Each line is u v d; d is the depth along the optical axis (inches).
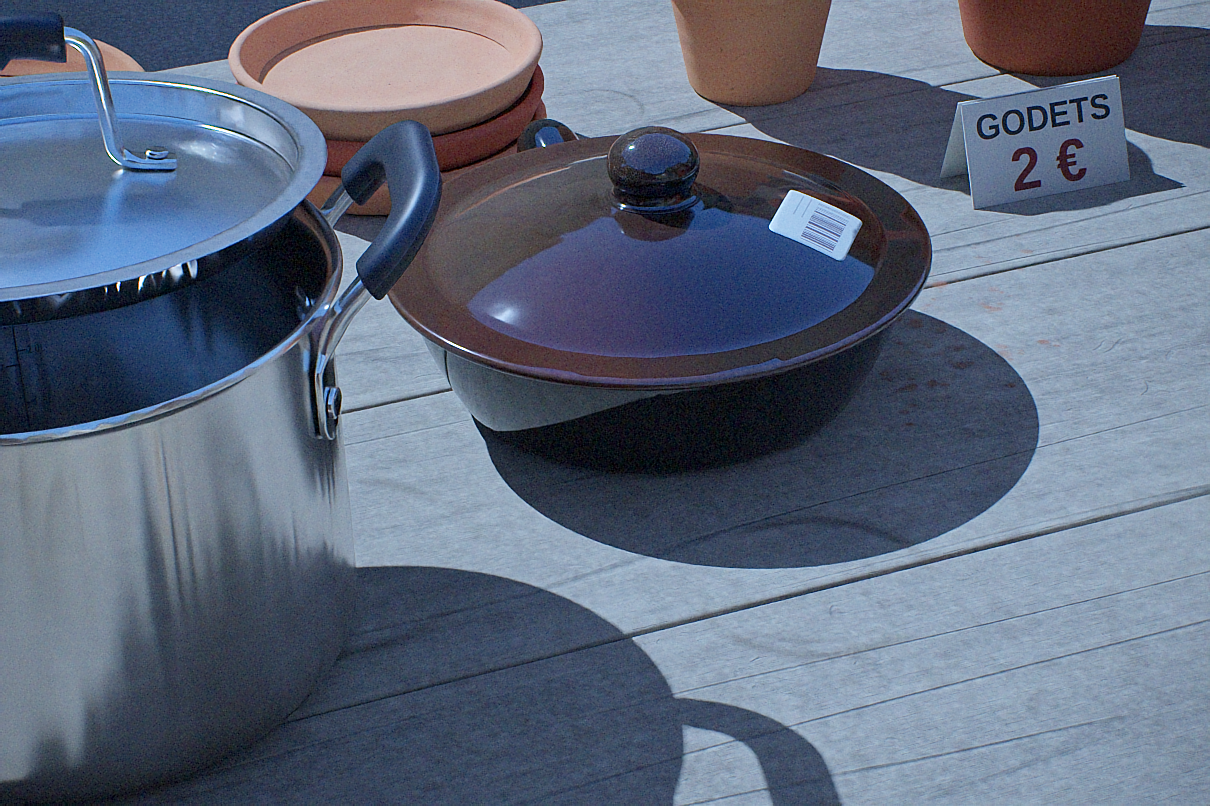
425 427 39.17
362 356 41.11
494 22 47.72
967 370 40.05
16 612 29.59
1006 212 44.62
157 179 32.63
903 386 39.70
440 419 39.35
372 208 45.09
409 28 48.38
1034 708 32.74
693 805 31.35
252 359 35.09
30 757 30.61
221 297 34.88
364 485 37.82
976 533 36.18
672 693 33.28
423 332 37.10
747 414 36.62
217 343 35.32
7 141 34.03
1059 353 40.40
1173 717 32.49
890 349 40.69
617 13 52.93
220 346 35.32
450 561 36.05
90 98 35.68
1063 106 44.97
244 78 45.24
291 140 33.42
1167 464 37.53
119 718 30.53
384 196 44.81
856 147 47.06
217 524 30.07
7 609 29.56
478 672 33.93
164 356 35.75
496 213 39.16
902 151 46.85
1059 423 38.61
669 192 37.95
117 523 29.32
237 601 30.72
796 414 37.17
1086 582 35.07
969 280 42.55
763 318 36.66
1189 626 34.12
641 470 37.40
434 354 38.16
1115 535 36.01
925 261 38.28
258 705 31.57
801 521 36.60
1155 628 34.11
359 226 45.04
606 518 36.84
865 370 38.00
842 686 33.28
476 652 34.19
